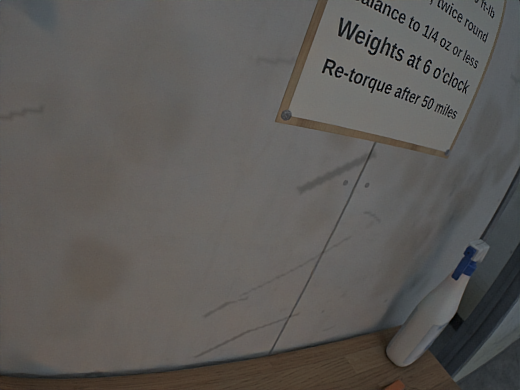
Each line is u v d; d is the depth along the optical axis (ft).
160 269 1.392
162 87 1.027
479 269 7.343
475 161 1.905
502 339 5.884
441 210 2.009
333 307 2.071
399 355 2.154
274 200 1.436
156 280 1.415
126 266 1.319
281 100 1.209
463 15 1.303
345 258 1.846
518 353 7.383
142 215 1.231
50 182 1.031
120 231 1.229
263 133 1.251
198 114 1.119
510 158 2.093
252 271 1.610
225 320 1.728
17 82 0.838
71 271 1.230
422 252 2.176
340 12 1.106
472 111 1.659
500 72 1.601
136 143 1.086
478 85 1.575
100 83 0.946
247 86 1.133
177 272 1.436
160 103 1.051
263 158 1.308
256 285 1.674
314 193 1.504
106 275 1.303
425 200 1.878
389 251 1.993
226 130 1.189
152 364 1.704
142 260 1.334
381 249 1.946
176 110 1.083
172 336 1.641
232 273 1.565
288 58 1.134
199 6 0.939
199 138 1.165
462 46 1.395
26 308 1.227
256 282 1.662
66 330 1.366
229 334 1.806
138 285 1.391
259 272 1.632
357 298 2.132
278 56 1.117
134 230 1.250
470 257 1.791
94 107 0.974
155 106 1.049
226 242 1.454
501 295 4.636
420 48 1.312
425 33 1.282
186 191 1.252
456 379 5.649
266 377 1.867
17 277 1.144
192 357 1.796
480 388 6.084
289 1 1.028
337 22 1.123
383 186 1.664
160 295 1.467
